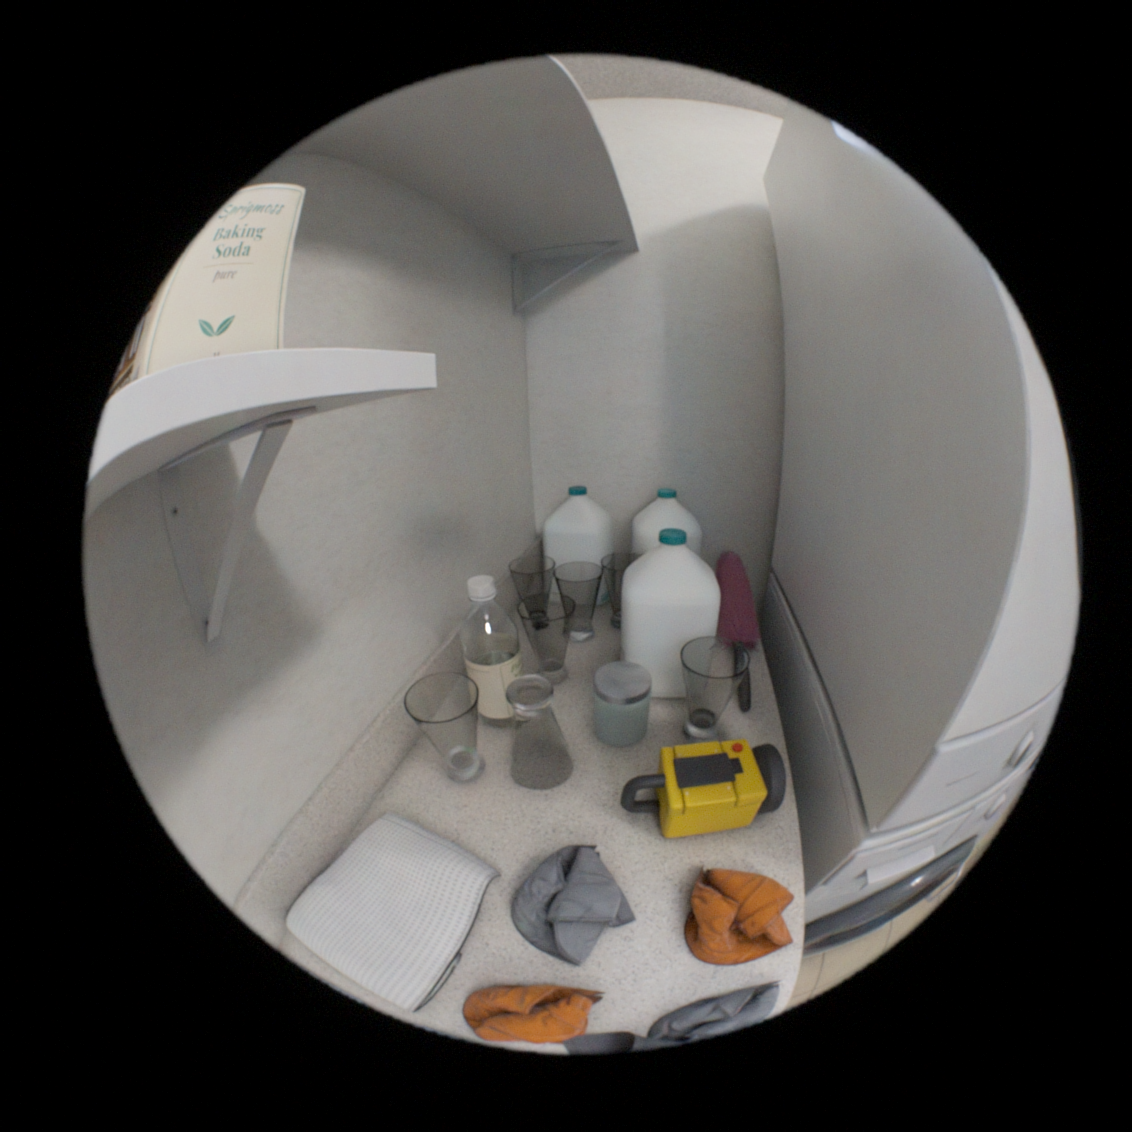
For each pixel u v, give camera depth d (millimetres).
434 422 589
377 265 380
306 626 360
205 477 223
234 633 262
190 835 117
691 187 664
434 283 514
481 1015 139
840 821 324
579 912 262
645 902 304
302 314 292
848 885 299
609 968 224
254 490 153
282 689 317
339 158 204
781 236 550
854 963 325
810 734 501
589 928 261
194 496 213
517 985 197
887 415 327
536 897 288
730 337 815
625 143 628
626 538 1065
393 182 332
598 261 805
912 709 253
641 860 358
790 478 732
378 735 451
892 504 333
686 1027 109
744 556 1009
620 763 506
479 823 409
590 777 485
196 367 58
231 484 255
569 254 795
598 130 278
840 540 480
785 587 749
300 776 318
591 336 887
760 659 702
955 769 194
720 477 950
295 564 345
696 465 953
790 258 539
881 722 306
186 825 121
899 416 301
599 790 463
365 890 266
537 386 963
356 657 441
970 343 150
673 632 575
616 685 520
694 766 395
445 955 220
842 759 376
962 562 207
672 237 741
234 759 232
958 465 208
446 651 637
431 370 177
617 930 272
